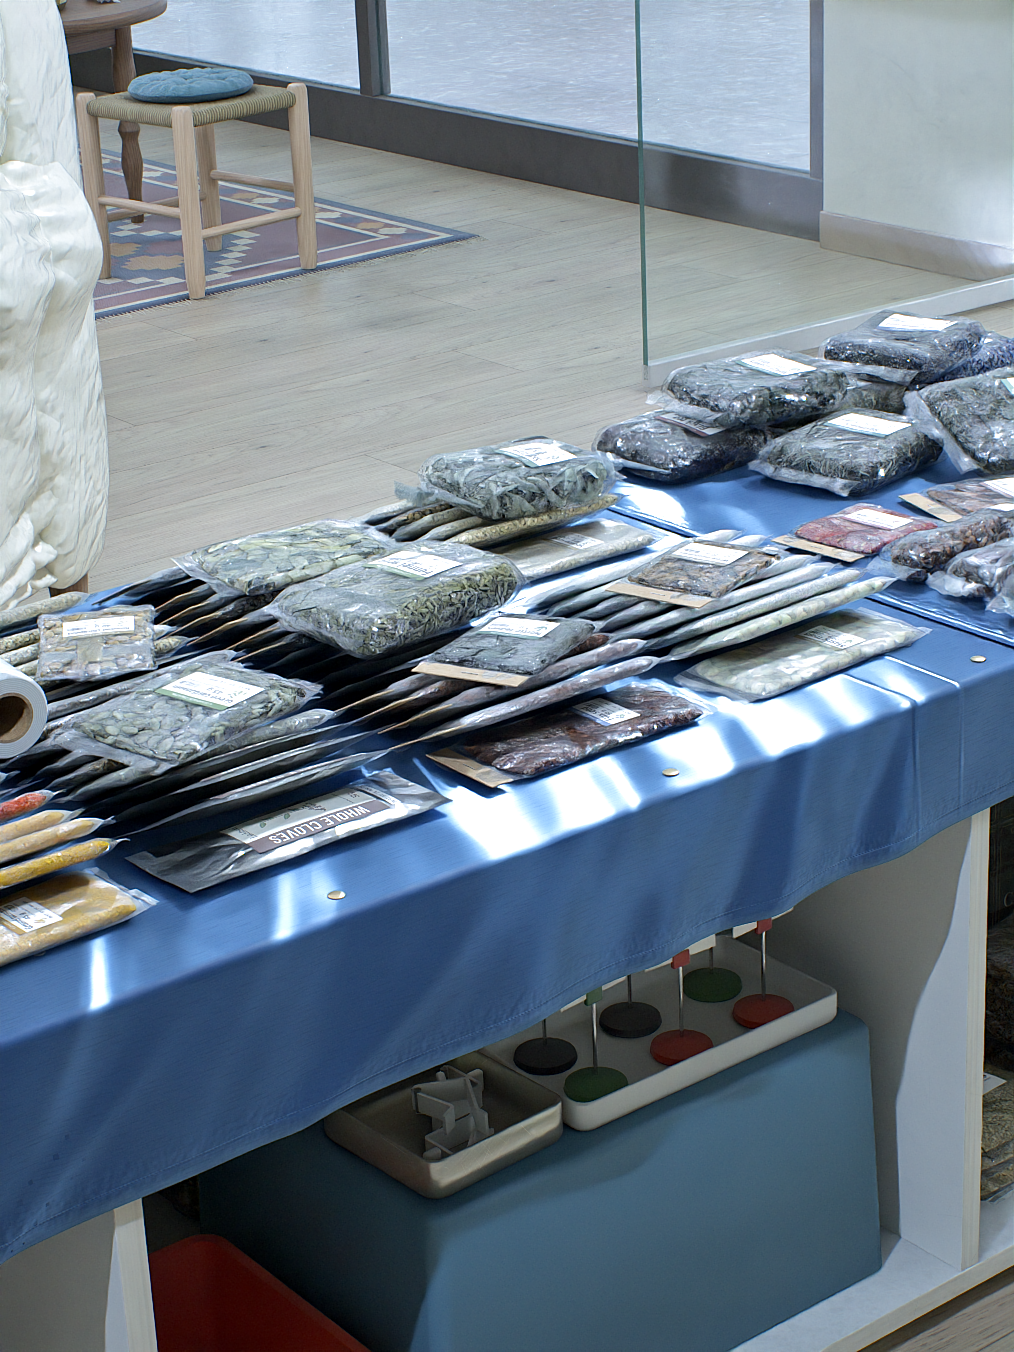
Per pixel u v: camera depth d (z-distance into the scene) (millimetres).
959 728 1792
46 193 3095
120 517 3820
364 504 3828
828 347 2349
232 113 4956
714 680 1792
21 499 3157
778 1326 1914
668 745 1710
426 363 4520
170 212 4979
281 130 6584
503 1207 1723
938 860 1871
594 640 1781
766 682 1776
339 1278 1798
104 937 1496
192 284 4984
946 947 1888
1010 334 4533
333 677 1777
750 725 1734
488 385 4378
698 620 1914
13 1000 1432
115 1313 1504
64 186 3131
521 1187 1731
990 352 2434
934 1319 1981
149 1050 1448
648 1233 1811
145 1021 1444
